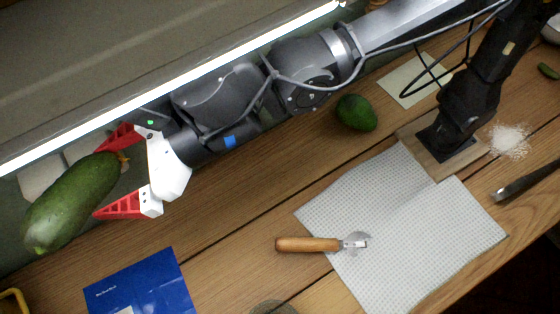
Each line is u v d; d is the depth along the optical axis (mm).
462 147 761
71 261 706
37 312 667
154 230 727
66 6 189
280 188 756
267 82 345
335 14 652
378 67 887
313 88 334
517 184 710
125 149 619
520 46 504
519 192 732
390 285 663
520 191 733
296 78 357
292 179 764
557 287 1442
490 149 776
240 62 321
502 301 1428
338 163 776
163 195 386
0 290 687
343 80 384
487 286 1455
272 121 809
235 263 692
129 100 225
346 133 808
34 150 213
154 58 190
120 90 212
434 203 728
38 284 689
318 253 695
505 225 704
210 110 331
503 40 509
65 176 388
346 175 762
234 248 705
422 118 801
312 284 689
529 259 1494
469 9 388
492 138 788
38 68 171
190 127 379
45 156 536
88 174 396
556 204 718
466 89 616
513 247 685
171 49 192
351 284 666
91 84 181
